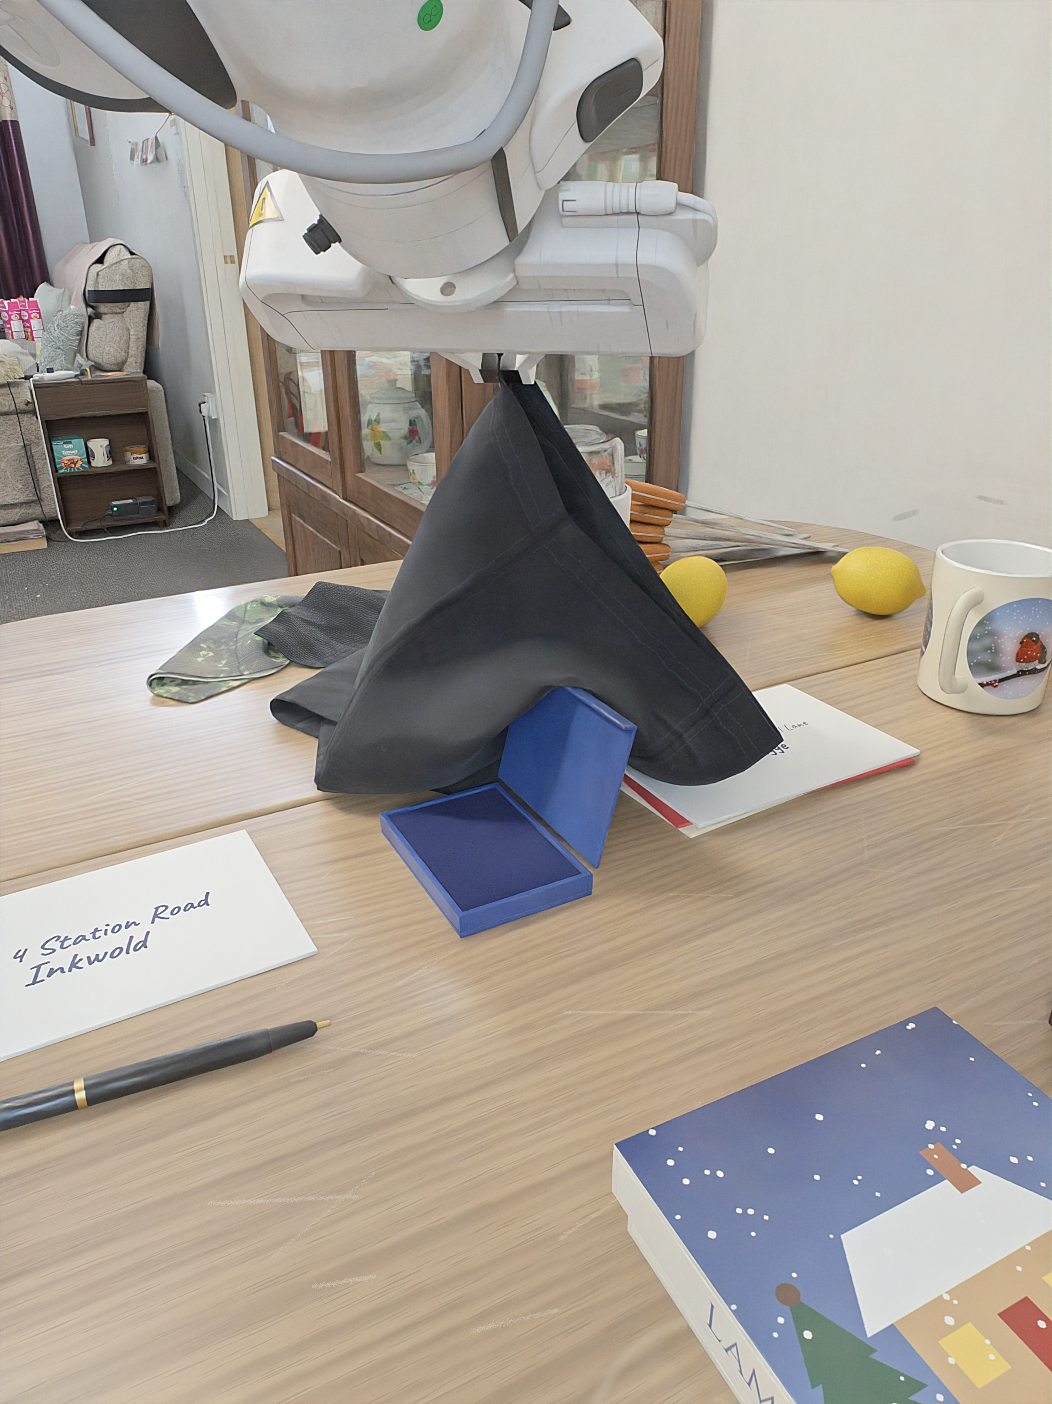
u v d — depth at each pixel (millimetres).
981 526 960
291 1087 359
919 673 665
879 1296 247
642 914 450
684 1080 360
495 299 396
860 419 1066
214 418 4136
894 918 445
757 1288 249
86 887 470
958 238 916
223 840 507
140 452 3900
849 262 1034
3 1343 274
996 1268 253
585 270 383
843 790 549
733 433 1255
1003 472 926
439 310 398
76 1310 283
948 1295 247
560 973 414
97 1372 267
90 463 3935
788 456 1176
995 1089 307
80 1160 330
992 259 890
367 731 500
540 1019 389
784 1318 242
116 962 420
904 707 646
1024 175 846
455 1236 304
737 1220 267
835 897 460
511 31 295
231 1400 260
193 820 529
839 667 714
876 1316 242
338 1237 304
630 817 526
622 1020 388
